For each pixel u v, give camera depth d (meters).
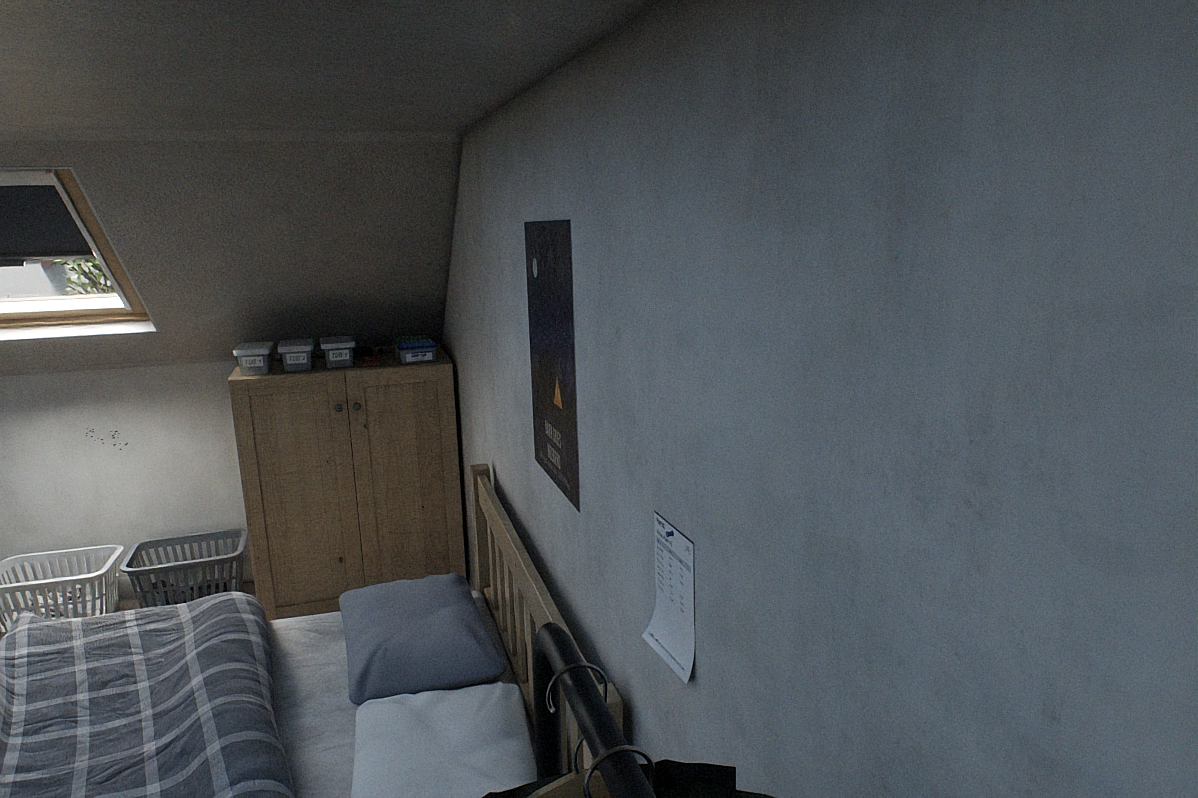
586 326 1.498
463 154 2.780
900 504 0.657
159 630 2.364
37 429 3.620
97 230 2.937
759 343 0.862
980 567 0.576
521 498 2.300
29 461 3.639
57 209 2.790
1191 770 0.437
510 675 2.280
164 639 2.325
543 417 1.916
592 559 1.606
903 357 0.637
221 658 2.071
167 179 2.668
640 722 1.394
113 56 1.320
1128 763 0.474
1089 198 0.466
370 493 3.496
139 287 3.168
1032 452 0.522
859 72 0.658
